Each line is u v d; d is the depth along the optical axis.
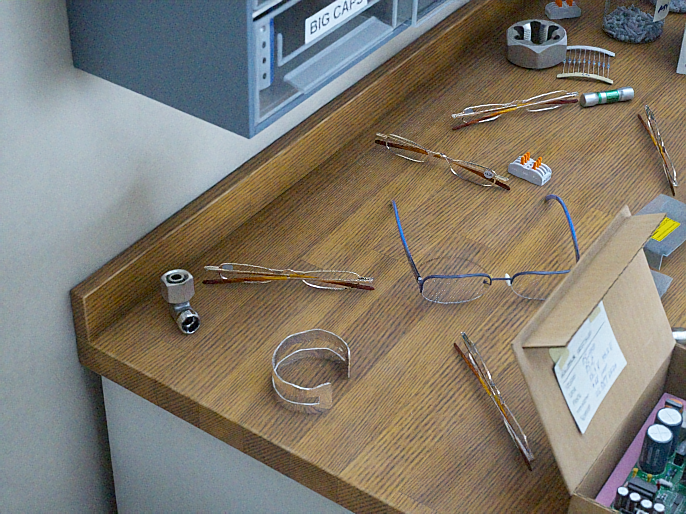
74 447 1.060
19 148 0.873
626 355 0.877
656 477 0.883
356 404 0.951
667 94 1.310
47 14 0.848
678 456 0.887
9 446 0.987
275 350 0.955
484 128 1.251
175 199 1.049
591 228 1.128
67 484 1.072
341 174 1.183
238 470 0.972
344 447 0.917
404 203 1.150
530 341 0.784
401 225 1.125
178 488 1.036
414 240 1.108
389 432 0.929
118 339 1.000
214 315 1.025
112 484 1.131
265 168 1.116
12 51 0.834
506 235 1.117
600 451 0.845
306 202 1.148
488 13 1.377
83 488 1.094
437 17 1.317
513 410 0.950
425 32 1.307
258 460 0.942
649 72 1.344
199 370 0.975
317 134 1.169
